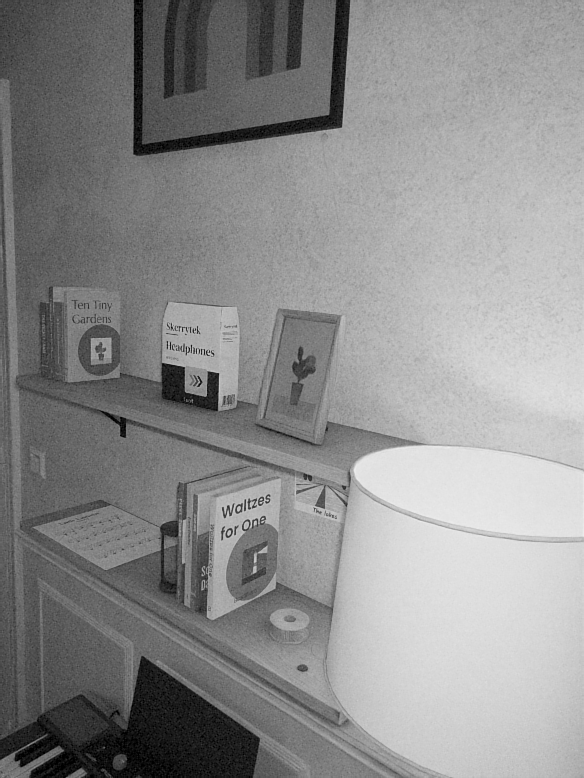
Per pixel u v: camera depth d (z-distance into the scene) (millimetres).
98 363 1397
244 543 1119
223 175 1220
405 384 1002
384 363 1024
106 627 1669
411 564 599
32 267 1740
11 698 2128
